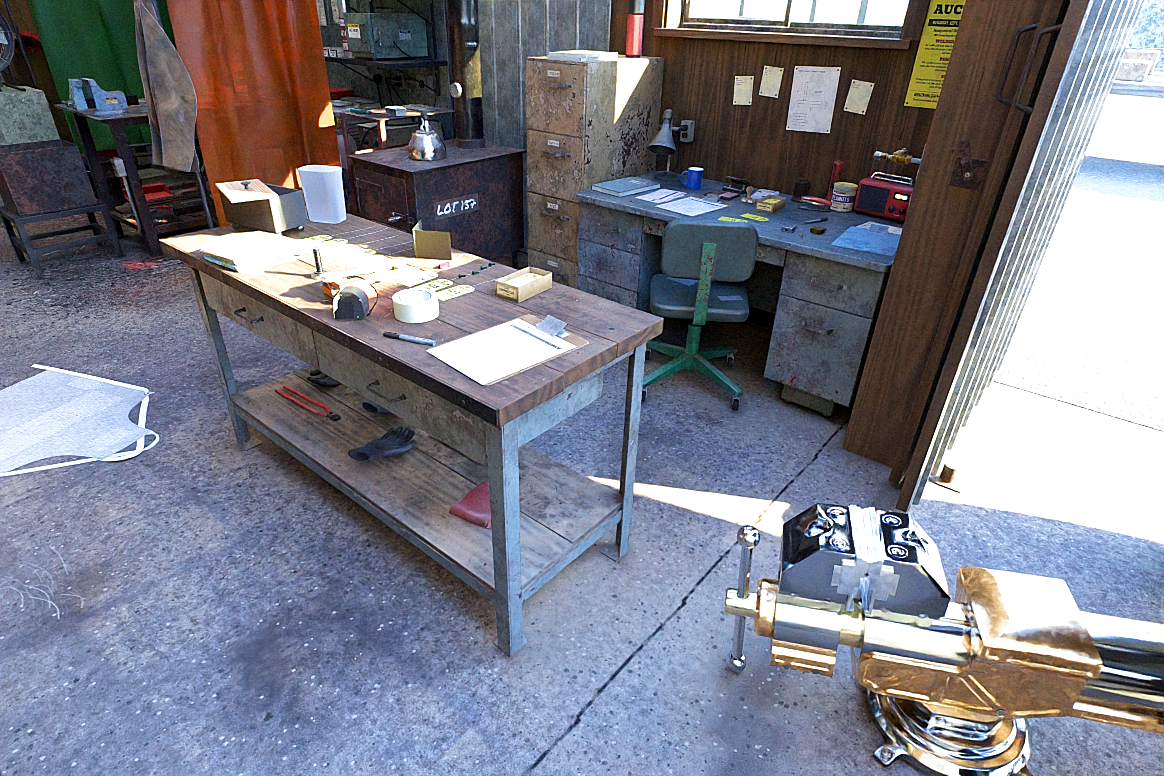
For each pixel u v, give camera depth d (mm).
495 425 1355
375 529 2239
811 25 3145
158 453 2581
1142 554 2221
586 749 1594
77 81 3864
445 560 1858
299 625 1890
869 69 2906
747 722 1665
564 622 1921
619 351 1631
